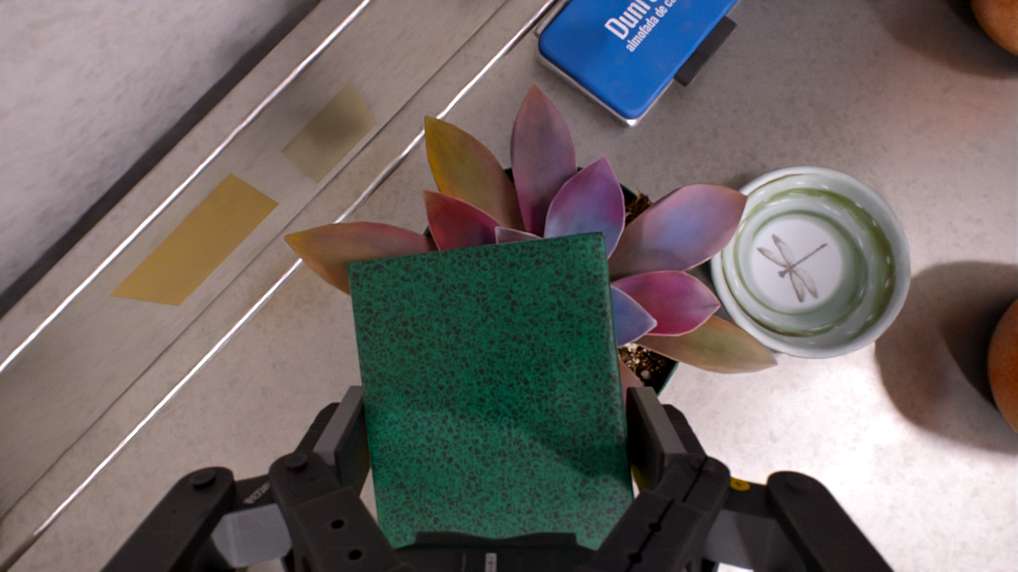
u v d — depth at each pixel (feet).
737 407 0.963
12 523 0.972
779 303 0.955
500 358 0.486
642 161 1.024
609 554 0.314
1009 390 0.851
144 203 0.726
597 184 0.646
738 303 0.937
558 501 0.482
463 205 0.637
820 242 0.965
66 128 0.678
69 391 0.856
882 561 0.329
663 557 0.311
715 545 0.408
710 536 0.408
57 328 0.733
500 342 0.485
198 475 0.403
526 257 0.480
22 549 0.970
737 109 1.030
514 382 0.485
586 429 0.476
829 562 0.329
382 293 0.502
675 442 0.454
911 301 0.974
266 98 0.739
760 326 0.926
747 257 0.966
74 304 0.725
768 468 0.948
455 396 0.494
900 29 1.037
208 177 0.752
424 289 0.496
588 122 1.037
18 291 0.802
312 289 1.017
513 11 1.057
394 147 1.032
